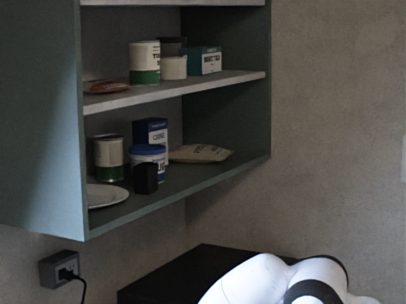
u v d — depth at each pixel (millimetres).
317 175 2054
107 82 1545
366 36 1908
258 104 2076
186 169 1885
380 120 1931
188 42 2156
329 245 2072
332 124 2004
